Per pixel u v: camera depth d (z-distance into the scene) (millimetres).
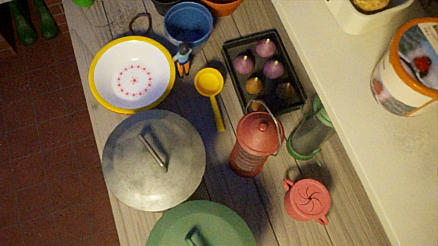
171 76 952
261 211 874
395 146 490
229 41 1042
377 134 496
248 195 888
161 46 984
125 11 1088
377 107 510
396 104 480
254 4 1083
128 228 868
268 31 1049
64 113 1934
